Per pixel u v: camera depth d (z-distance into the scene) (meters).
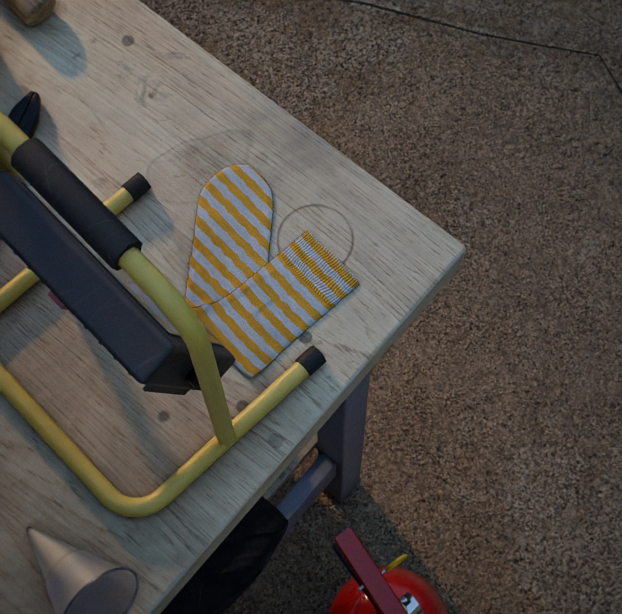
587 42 2.181
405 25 2.195
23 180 0.933
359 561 1.415
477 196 2.086
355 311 1.106
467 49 2.178
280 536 1.686
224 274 1.115
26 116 1.158
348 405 1.439
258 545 1.664
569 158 2.108
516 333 2.006
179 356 0.885
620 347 1.997
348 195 1.143
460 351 1.997
